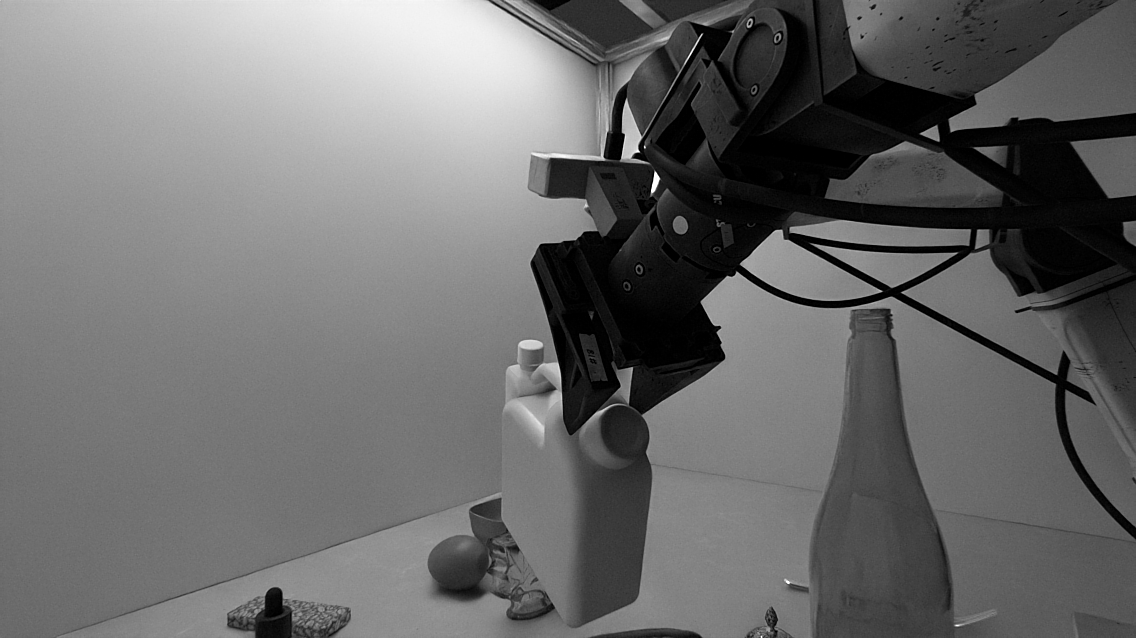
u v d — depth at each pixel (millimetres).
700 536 810
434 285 938
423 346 917
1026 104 849
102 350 595
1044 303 463
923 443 926
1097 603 603
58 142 572
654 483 1090
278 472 733
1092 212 162
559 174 356
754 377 1103
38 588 552
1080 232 201
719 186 252
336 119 808
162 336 637
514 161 1096
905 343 943
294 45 763
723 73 234
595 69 1317
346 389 810
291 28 761
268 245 730
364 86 845
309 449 766
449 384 957
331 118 802
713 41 276
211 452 673
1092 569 687
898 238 952
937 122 225
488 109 1045
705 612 594
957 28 168
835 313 1012
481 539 780
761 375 1094
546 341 1158
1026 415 844
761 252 1097
